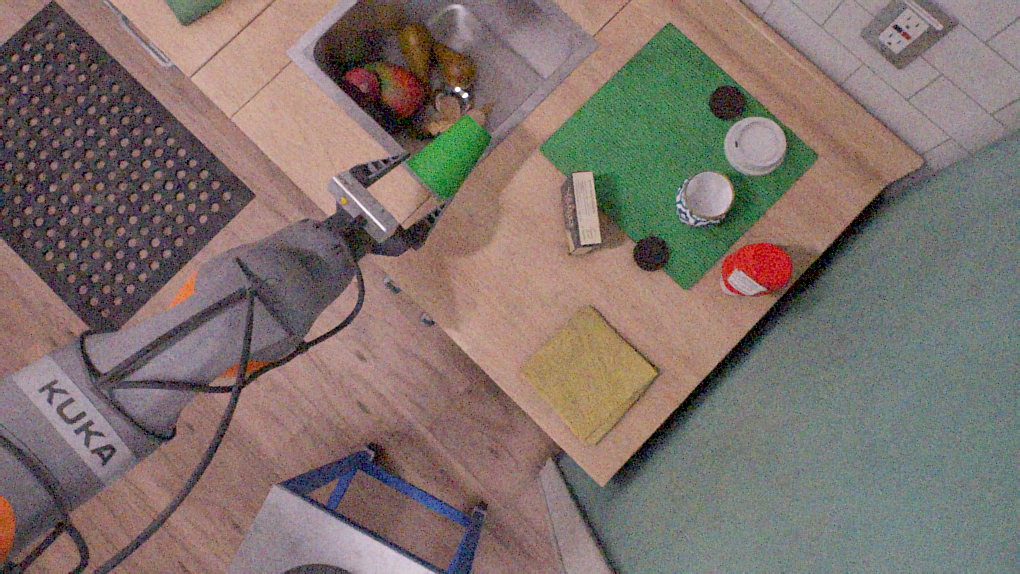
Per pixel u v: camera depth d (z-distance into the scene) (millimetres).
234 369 732
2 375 1947
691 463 826
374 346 1948
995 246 604
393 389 1931
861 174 1067
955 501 375
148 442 654
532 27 1181
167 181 2016
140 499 1896
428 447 1908
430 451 1906
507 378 1029
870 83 949
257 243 752
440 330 1953
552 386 1012
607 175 1066
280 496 1154
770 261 895
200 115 2049
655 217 1056
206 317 652
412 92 1220
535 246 1056
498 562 1864
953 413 446
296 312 702
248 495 1894
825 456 547
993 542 329
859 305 782
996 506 346
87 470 613
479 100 1299
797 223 1057
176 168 2017
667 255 1033
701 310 1040
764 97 1086
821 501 495
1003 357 451
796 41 996
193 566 1870
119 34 2087
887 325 662
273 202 2009
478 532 1571
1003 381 429
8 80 2062
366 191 792
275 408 1927
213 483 1900
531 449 1904
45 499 587
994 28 749
